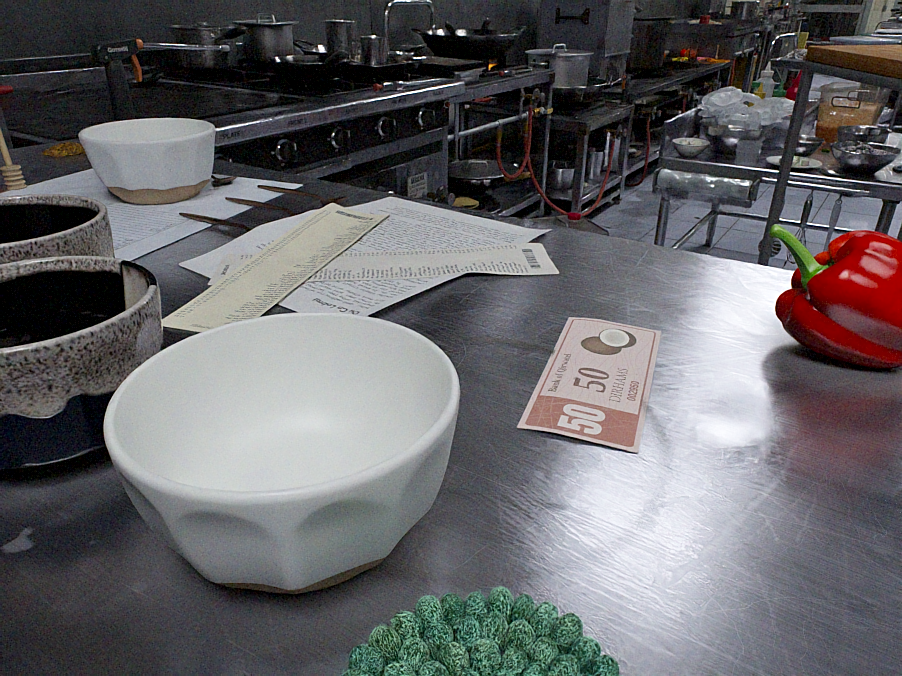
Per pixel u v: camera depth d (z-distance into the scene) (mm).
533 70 3129
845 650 254
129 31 2079
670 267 597
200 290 548
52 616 266
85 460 352
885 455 359
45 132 1269
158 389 299
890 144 2591
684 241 2855
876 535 307
